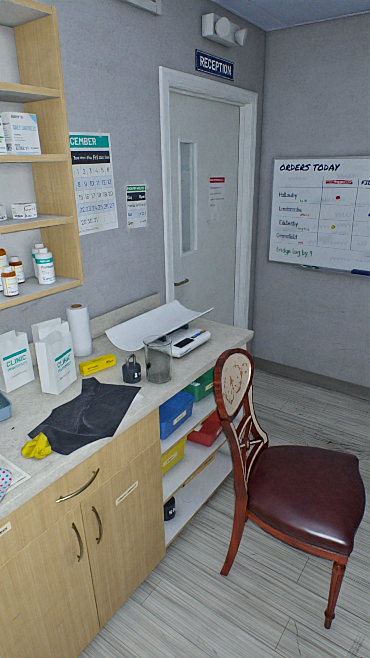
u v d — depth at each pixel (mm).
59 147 1420
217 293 3069
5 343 1466
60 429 1258
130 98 1876
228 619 1619
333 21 2485
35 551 1146
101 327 2001
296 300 3224
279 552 1902
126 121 1886
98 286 1961
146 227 2150
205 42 2229
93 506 1304
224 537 1986
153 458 1552
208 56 2267
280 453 1763
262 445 1835
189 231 2642
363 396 3140
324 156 2769
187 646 1527
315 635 1555
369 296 2889
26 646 1193
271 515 1507
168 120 2100
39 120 1436
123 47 1779
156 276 2308
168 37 1990
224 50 2386
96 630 1477
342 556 1403
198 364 1711
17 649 1164
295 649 1510
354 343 3060
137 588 1747
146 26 1860
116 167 1896
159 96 2027
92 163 1777
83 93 1664
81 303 1786
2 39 1348
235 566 1839
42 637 1243
